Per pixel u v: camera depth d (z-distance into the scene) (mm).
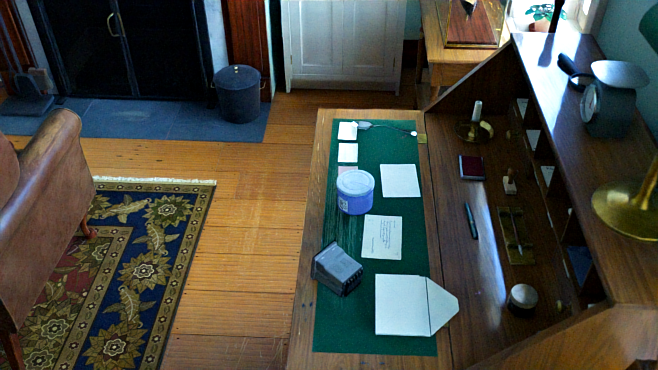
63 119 2147
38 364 2074
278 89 3460
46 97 3342
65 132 2118
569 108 1435
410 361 1222
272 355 2112
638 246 1090
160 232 2564
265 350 2127
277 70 3538
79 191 2294
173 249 2489
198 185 2799
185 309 2264
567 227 1346
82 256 2458
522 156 1705
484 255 1443
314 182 1655
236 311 2257
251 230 2585
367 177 1546
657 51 978
